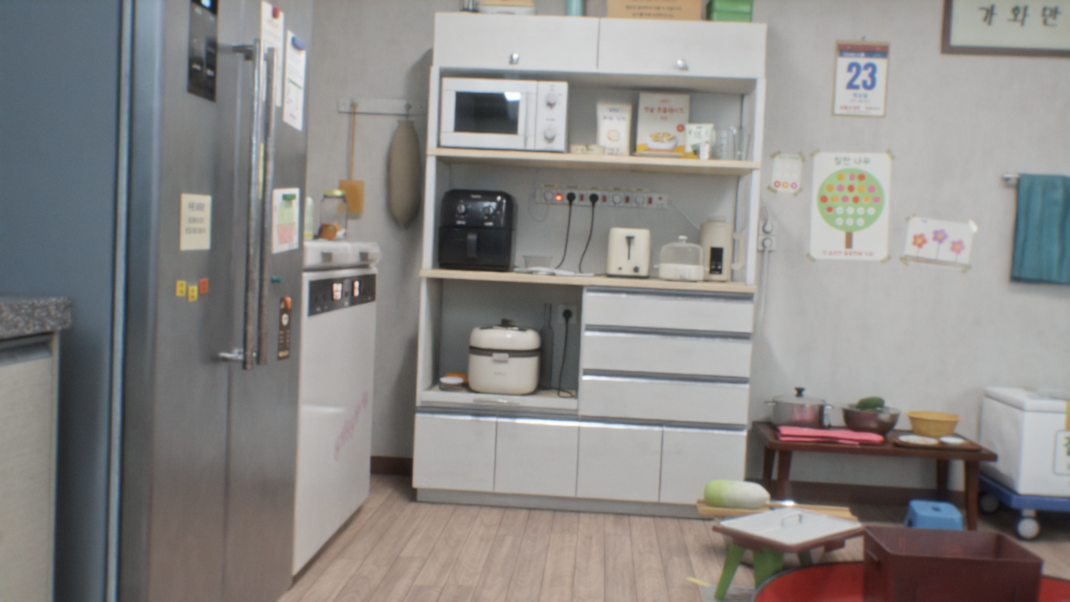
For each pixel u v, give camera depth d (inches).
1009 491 151.18
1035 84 163.85
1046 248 162.25
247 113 87.86
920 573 104.68
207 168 79.64
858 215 166.42
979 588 104.63
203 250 79.66
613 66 152.19
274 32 93.79
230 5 82.73
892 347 167.09
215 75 80.19
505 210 156.26
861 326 167.23
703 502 137.77
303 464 115.18
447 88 152.68
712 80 153.35
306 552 118.21
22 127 71.53
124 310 71.84
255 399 93.64
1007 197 164.91
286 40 97.41
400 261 171.29
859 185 166.20
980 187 165.09
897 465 167.91
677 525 149.42
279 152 96.98
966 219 165.46
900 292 166.61
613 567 128.27
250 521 93.94
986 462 161.26
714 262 159.87
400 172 166.52
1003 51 163.06
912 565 104.63
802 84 166.03
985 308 165.92
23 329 61.56
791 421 158.86
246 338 84.54
